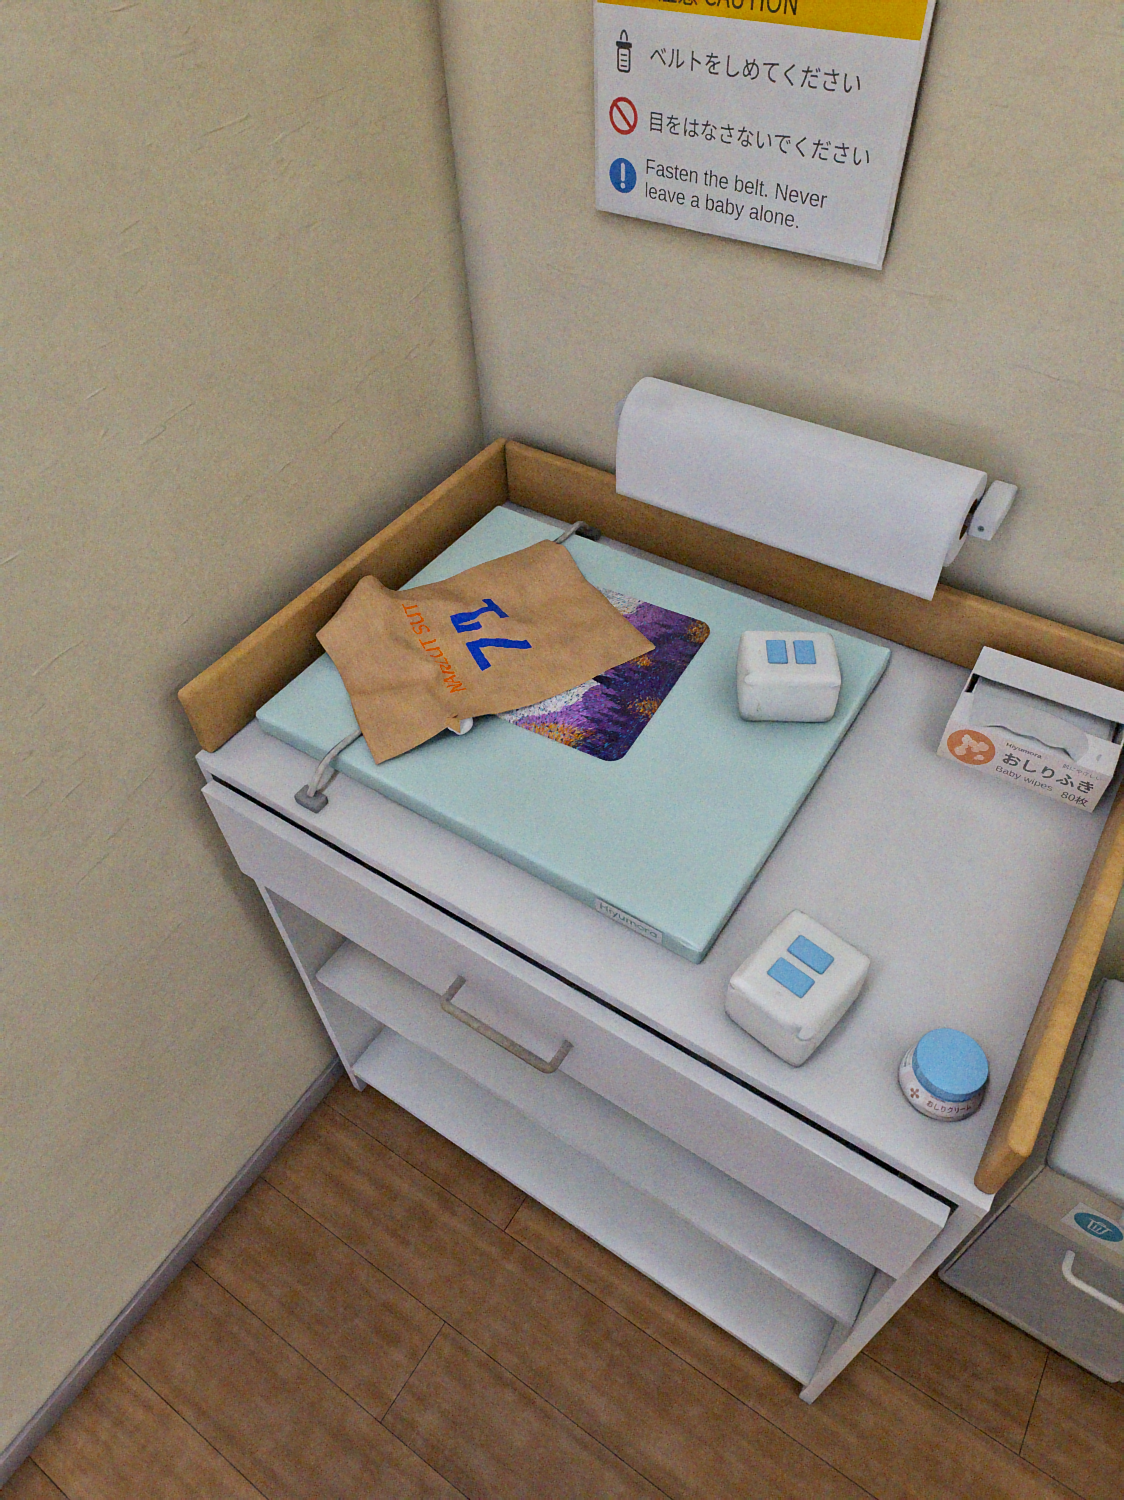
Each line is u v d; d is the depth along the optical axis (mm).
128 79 762
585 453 1263
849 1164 778
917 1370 1412
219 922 1278
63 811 991
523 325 1186
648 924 876
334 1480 1348
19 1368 1294
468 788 979
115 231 801
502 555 1229
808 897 918
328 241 989
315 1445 1375
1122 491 922
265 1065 1516
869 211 872
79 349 815
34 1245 1221
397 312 1111
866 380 991
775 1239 1165
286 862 1055
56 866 1012
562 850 925
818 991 782
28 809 954
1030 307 864
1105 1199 1091
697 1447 1360
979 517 931
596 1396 1403
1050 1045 721
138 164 795
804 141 864
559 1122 1265
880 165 843
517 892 931
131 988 1184
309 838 1009
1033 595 1042
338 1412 1400
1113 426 889
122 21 742
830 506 968
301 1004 1535
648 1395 1402
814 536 999
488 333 1224
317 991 1445
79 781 993
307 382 1039
